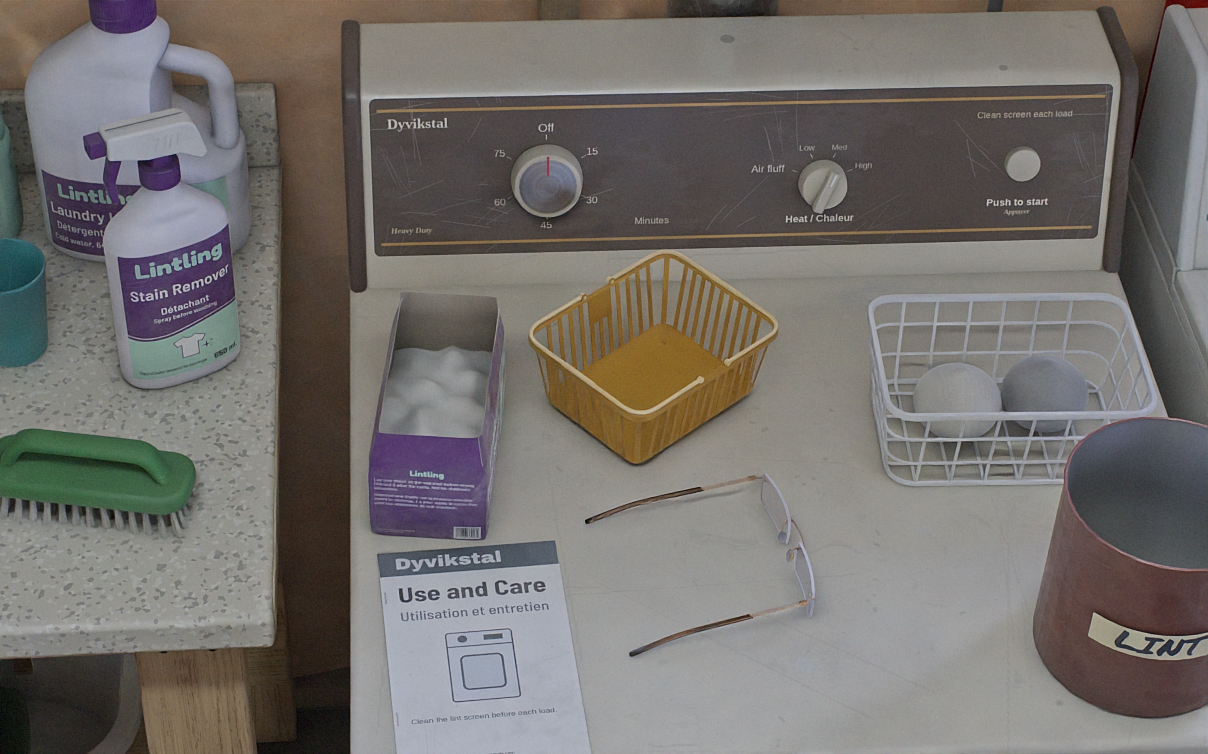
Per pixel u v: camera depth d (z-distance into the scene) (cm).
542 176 210.9
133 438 211.4
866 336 214.0
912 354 208.0
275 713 291.6
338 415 266.3
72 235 226.2
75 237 226.2
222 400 215.2
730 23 217.5
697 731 181.5
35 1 226.5
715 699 183.7
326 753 294.3
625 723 181.8
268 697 289.5
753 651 187.3
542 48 214.0
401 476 190.3
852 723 182.4
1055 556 181.3
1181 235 220.4
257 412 214.2
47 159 221.0
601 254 217.2
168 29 217.6
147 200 204.1
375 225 214.2
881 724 182.4
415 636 187.2
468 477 190.0
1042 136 215.3
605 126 211.7
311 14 229.9
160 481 201.1
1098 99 214.1
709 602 190.8
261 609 197.6
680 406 206.4
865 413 206.9
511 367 209.8
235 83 235.1
